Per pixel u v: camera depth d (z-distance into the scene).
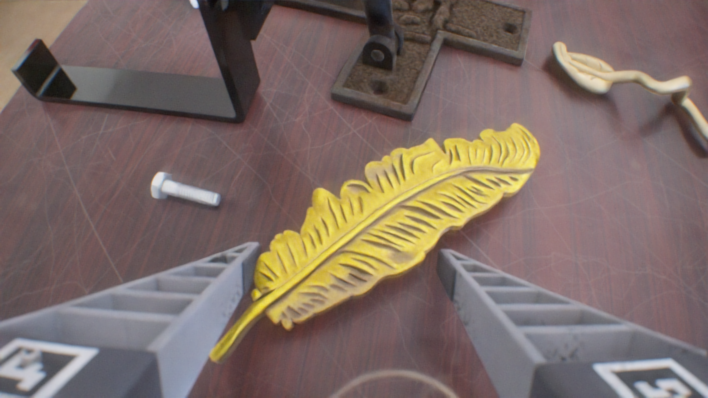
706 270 0.163
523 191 0.183
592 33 0.242
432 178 0.162
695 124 0.199
